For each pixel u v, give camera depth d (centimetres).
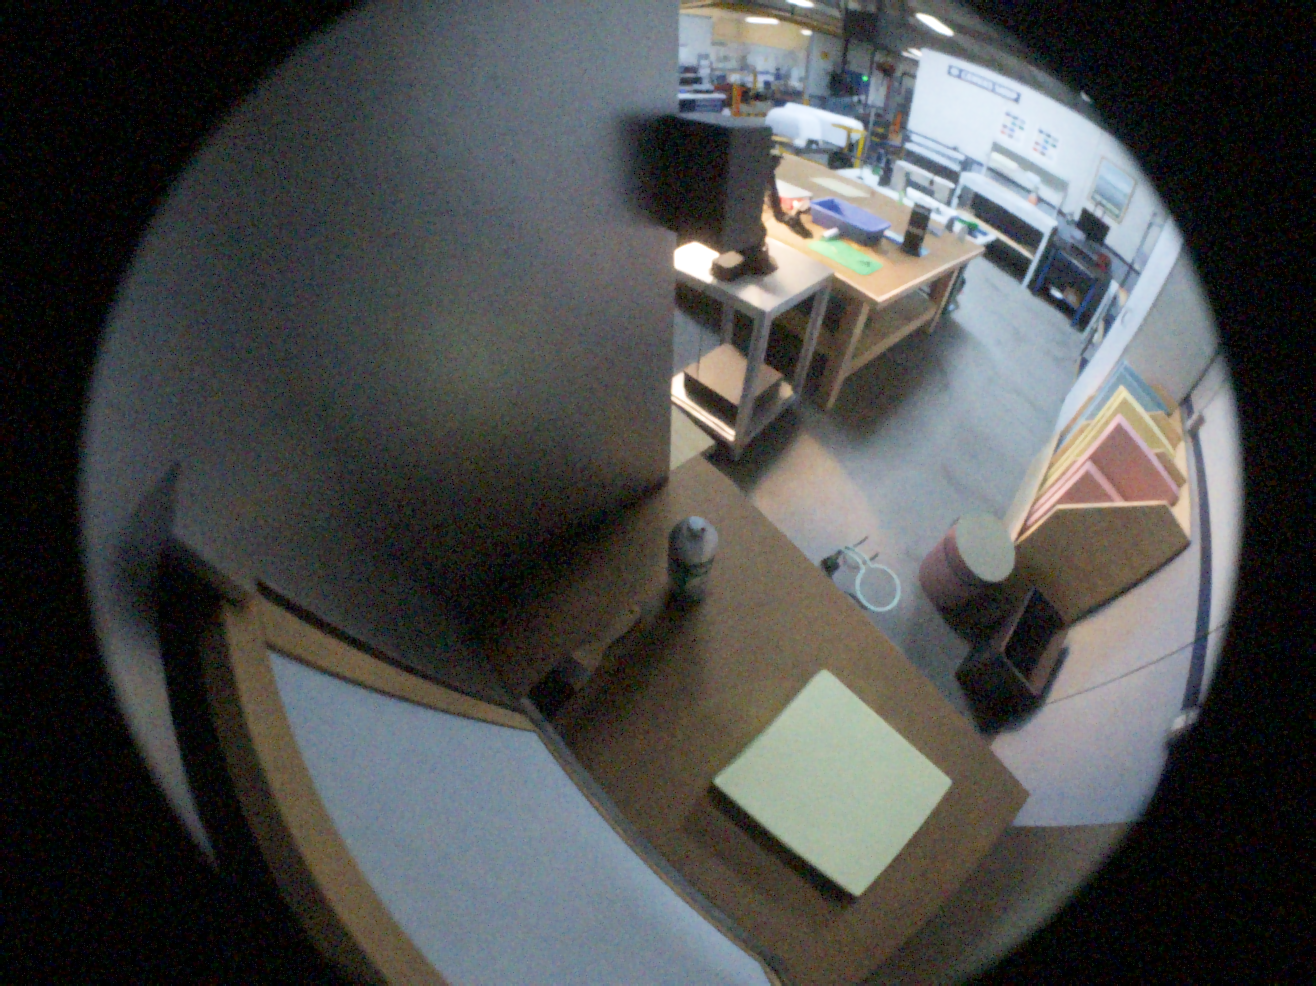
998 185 307.0
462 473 49.9
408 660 26.3
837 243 168.8
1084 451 132.4
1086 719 72.1
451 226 29.0
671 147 34.1
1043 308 317.3
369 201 22.6
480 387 43.4
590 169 32.7
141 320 9.8
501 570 69.7
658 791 56.0
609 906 22.3
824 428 211.2
